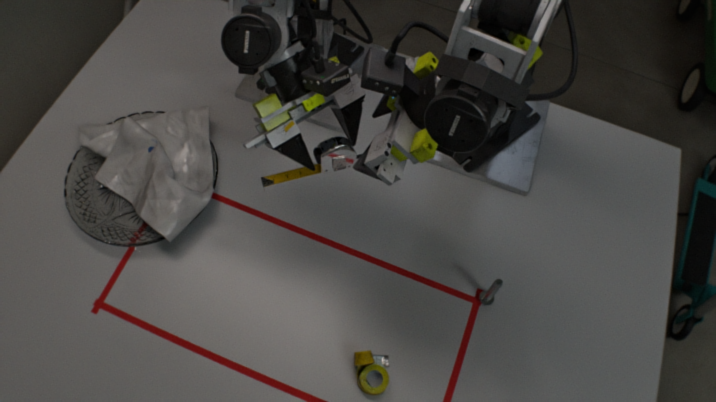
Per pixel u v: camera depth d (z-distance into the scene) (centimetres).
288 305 88.9
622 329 89.1
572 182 102.9
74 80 110.0
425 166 103.1
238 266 91.8
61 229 93.5
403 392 82.9
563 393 83.6
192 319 87.0
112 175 96.5
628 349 87.4
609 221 99.1
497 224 97.8
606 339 88.1
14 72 160.9
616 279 93.5
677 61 220.5
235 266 91.8
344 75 65.3
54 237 92.6
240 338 85.9
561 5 60.3
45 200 96.1
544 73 212.1
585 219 99.1
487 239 96.3
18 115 169.1
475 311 89.7
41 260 90.4
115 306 87.3
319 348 85.7
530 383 84.2
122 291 88.6
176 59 113.6
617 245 96.8
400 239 95.6
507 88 48.8
